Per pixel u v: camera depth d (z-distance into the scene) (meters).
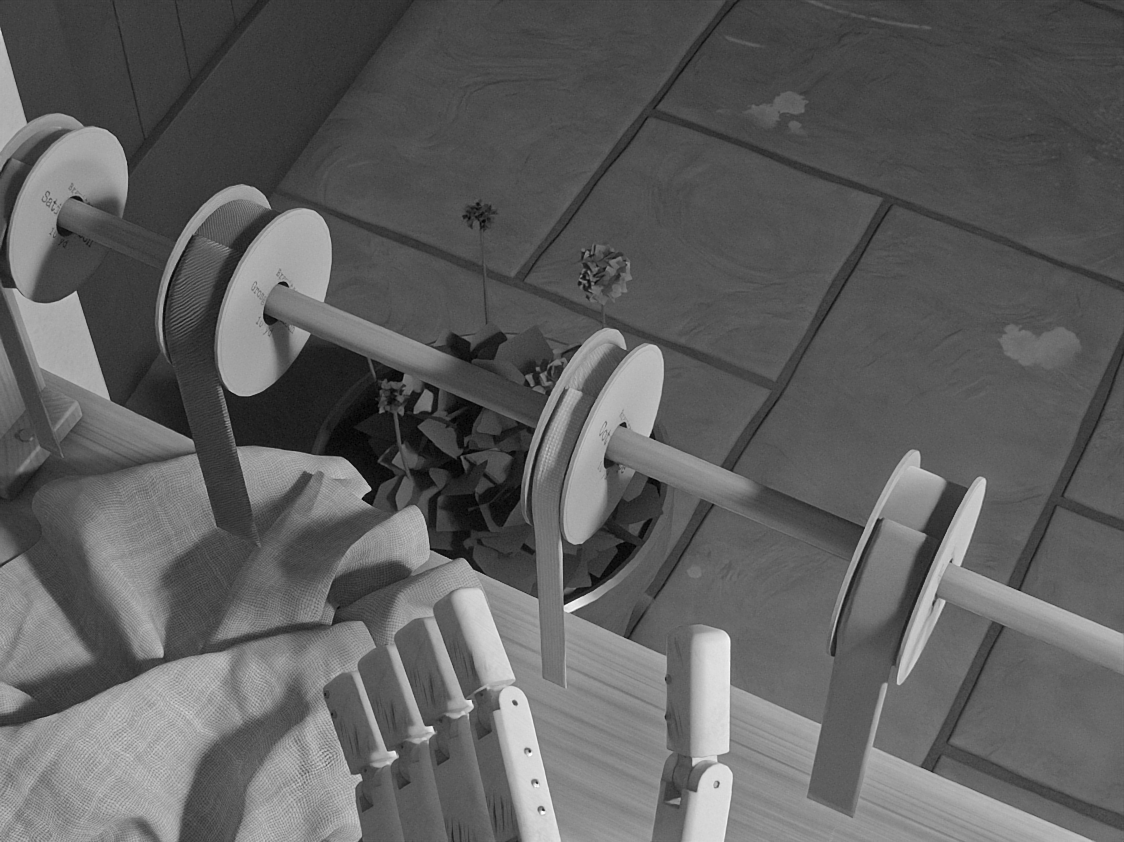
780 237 2.069
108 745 0.745
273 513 0.860
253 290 0.659
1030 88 2.222
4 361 0.857
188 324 0.656
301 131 2.128
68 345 1.202
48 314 1.168
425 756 0.533
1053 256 2.050
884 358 1.959
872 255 2.051
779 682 1.720
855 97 2.212
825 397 1.928
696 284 2.027
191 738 0.767
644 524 1.513
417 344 0.655
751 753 0.781
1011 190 2.113
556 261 2.052
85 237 0.724
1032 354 1.960
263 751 0.743
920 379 1.941
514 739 0.503
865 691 0.605
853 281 2.027
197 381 0.677
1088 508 1.840
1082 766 1.655
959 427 1.901
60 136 0.697
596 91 2.223
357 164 2.152
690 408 1.922
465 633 0.515
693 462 0.621
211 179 1.955
